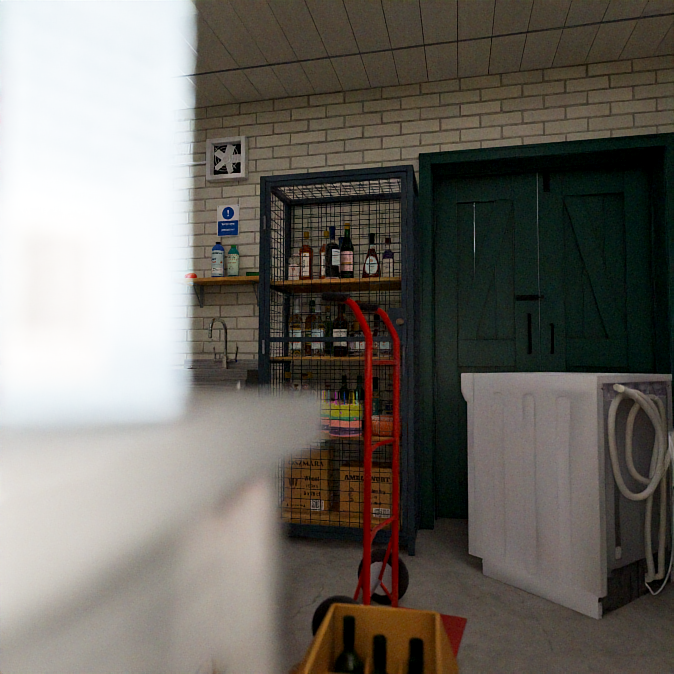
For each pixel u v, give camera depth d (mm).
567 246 3140
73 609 194
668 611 2013
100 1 212
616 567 2018
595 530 1963
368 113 3221
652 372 2986
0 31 193
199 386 2928
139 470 152
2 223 188
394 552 2007
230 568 311
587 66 2957
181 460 175
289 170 3310
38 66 197
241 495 312
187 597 275
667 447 2240
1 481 106
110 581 215
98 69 210
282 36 2715
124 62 216
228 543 312
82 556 129
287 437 282
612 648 1751
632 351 3014
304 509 2882
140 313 217
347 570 2402
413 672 1103
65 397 199
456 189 3281
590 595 1970
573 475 2038
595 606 1953
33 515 114
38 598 115
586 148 2910
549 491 2116
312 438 330
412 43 2772
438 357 3251
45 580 117
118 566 220
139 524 152
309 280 2815
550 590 2099
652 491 2059
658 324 2940
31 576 114
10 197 190
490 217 3246
